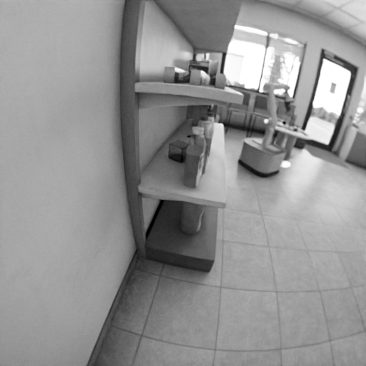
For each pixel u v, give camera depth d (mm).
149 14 394
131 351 485
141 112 576
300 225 1239
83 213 390
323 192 1734
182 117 1384
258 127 3527
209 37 820
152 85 419
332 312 607
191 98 456
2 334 115
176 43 747
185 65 1070
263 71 2905
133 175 593
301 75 2699
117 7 276
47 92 210
